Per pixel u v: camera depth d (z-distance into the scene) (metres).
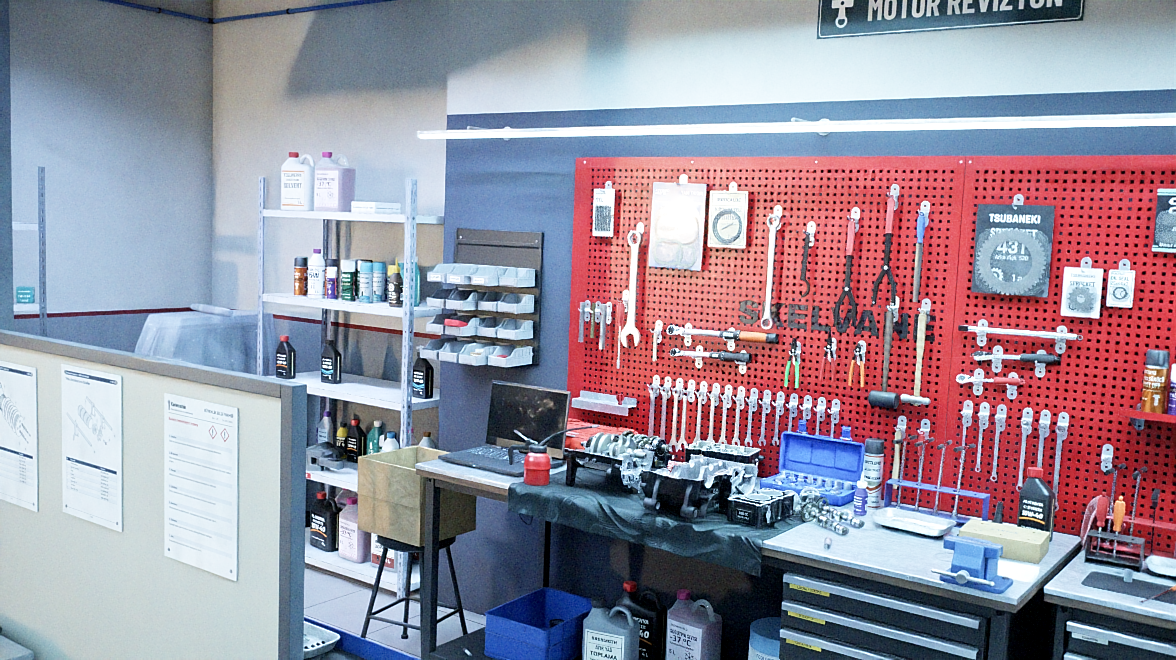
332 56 6.002
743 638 4.259
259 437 1.799
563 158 4.633
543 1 4.645
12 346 2.263
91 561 2.131
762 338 4.047
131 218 6.295
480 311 4.945
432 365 5.695
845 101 3.884
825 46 3.915
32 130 5.793
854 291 3.870
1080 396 3.450
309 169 5.550
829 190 3.902
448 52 4.981
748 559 3.298
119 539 2.067
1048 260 3.454
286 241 6.325
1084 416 3.446
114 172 6.186
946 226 3.665
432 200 5.624
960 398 3.672
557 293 4.695
